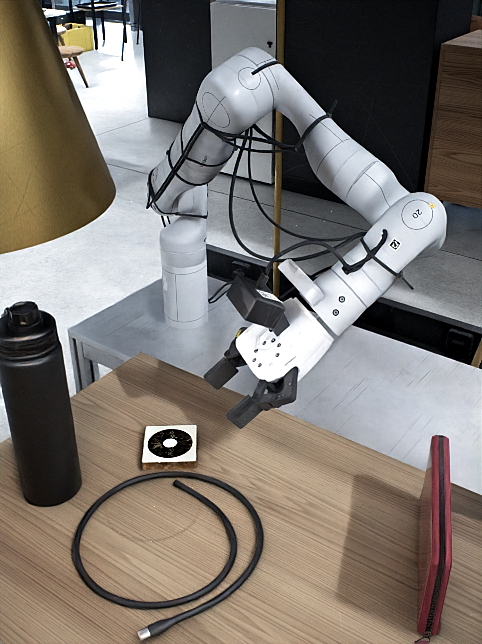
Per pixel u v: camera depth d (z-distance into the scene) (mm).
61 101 513
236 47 3715
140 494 929
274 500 919
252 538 866
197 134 1098
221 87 1000
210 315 1606
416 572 822
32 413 837
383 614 775
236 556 843
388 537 866
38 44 495
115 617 773
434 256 3179
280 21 2020
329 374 1412
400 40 3161
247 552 848
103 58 6792
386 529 877
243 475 958
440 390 1366
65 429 872
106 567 830
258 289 925
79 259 3173
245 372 1419
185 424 1049
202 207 1437
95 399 1100
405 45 3157
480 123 3108
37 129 493
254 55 1023
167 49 4757
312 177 3711
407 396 1350
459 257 3170
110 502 917
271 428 1040
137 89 5761
